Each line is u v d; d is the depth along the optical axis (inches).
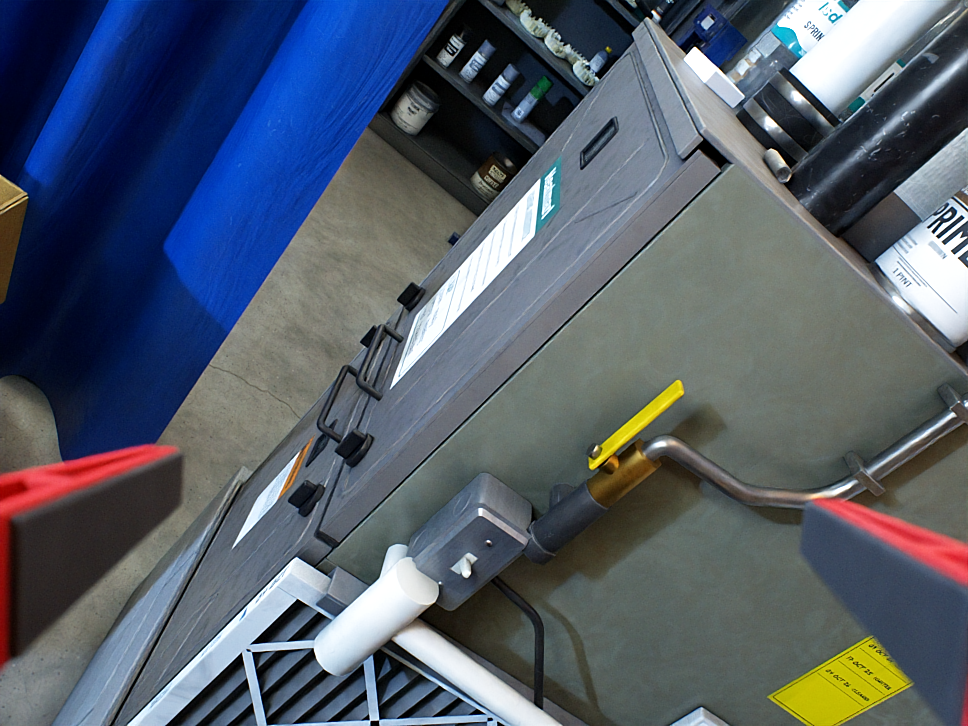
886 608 3.28
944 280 22.08
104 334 56.59
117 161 49.73
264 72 46.06
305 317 96.70
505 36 158.13
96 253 55.66
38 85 49.10
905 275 22.68
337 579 27.91
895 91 22.13
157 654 37.96
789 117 28.65
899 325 22.13
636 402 24.03
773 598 27.41
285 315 94.31
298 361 90.20
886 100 22.24
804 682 29.26
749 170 20.41
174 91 49.05
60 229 48.67
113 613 57.26
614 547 26.88
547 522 24.47
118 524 3.48
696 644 28.79
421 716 30.86
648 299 22.36
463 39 143.97
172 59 45.94
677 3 147.63
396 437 26.90
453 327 30.09
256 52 47.40
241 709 31.36
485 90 155.89
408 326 37.74
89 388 56.73
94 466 3.66
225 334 51.43
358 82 42.73
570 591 28.03
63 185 45.79
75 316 58.30
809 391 23.37
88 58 41.69
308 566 27.98
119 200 53.34
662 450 22.78
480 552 24.91
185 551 48.60
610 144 27.92
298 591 27.69
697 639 28.66
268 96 44.07
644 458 22.81
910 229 24.97
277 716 32.03
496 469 25.69
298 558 27.94
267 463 47.37
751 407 23.79
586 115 34.45
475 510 24.33
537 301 23.42
